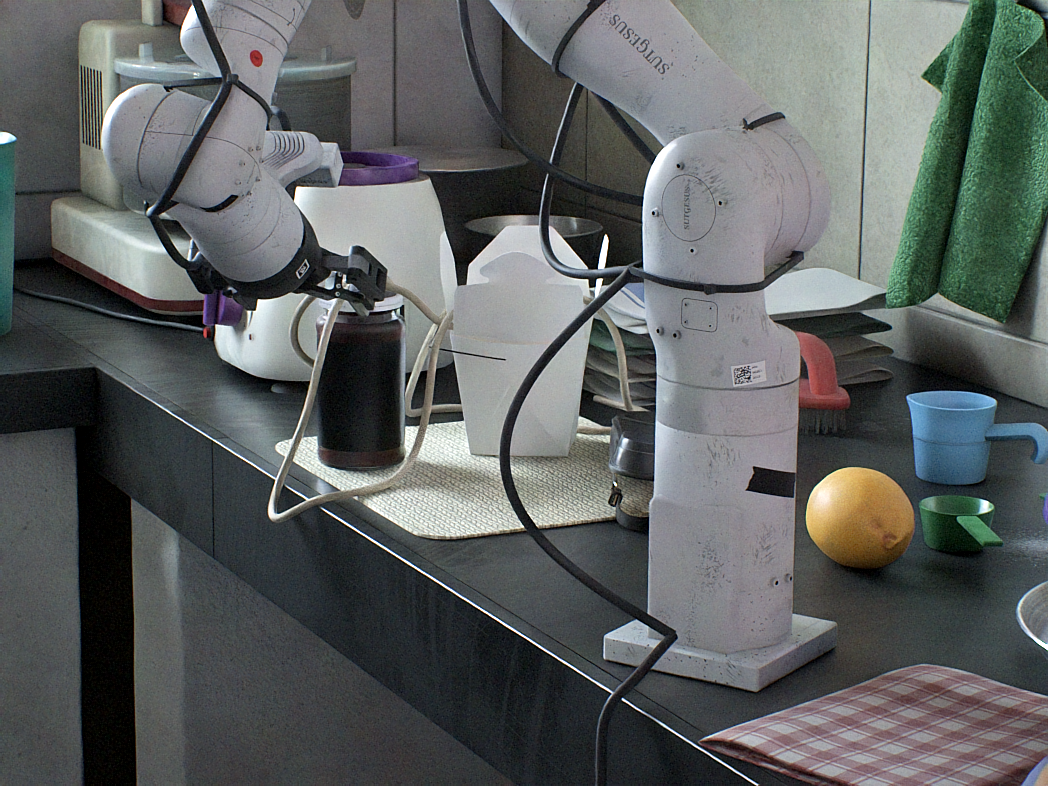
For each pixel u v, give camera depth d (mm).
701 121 1748
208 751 2610
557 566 1967
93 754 3388
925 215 2507
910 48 2629
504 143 3462
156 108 1758
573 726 1749
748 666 1695
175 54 2946
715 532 1704
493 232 3124
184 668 2582
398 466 2241
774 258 1702
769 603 1726
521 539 2037
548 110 3341
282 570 2213
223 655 2597
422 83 3401
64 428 2663
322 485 2191
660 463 1729
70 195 3226
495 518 2084
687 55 1744
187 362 2655
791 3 2815
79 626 2711
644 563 1977
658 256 1699
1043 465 2276
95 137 3076
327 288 2020
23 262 3176
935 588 1923
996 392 2550
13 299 2972
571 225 3125
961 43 2482
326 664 2649
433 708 1954
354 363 2200
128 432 2559
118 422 2585
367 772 2693
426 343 2363
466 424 2274
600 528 2069
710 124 1746
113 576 3354
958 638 1810
